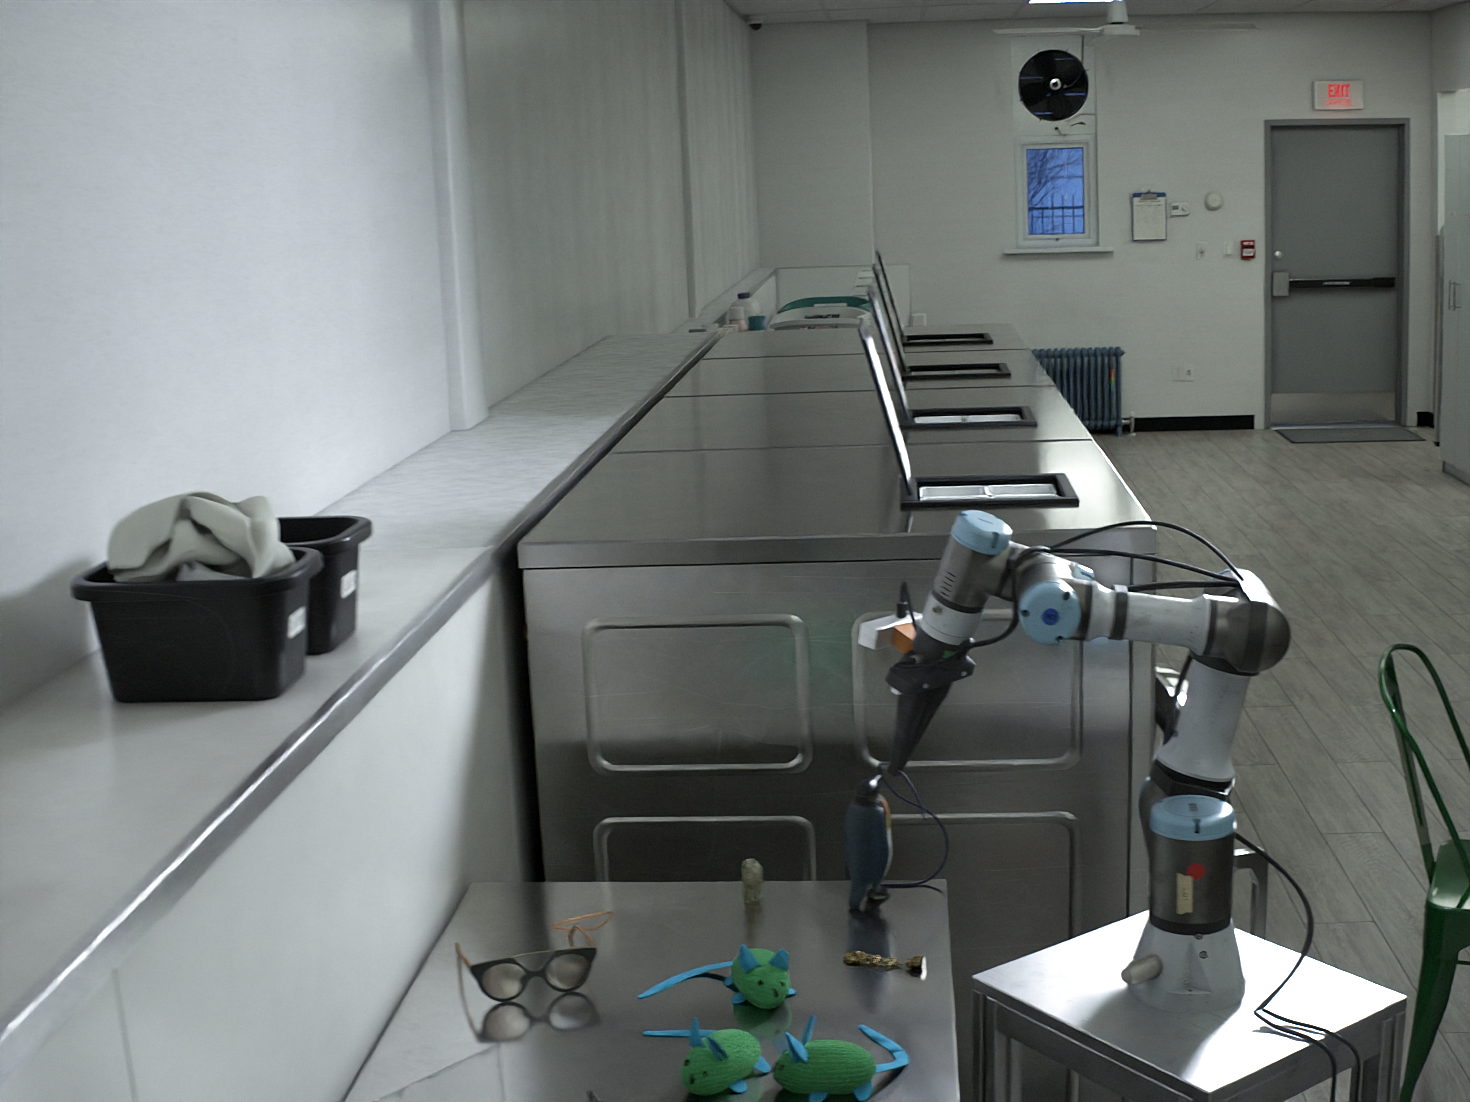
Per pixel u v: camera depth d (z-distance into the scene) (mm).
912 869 2554
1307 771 5473
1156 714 2829
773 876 2576
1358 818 5058
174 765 1589
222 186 2429
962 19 11779
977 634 2474
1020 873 2541
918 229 12217
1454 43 11112
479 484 3004
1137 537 2423
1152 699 2470
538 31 4650
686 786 2559
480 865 2364
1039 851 2531
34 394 1876
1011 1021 1947
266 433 2597
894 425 2687
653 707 2539
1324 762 5545
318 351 2840
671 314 7276
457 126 3625
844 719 2517
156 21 2199
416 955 2042
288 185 2702
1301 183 11982
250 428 2531
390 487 3017
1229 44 11757
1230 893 1879
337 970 1756
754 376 4373
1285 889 4600
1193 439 11950
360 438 3058
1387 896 4509
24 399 1853
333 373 2915
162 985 1334
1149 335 12220
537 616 2527
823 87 11658
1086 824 2517
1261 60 11758
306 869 1676
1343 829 4983
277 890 1595
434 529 2632
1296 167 11963
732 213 10064
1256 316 12122
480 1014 1915
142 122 2160
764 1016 1885
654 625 2511
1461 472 10103
